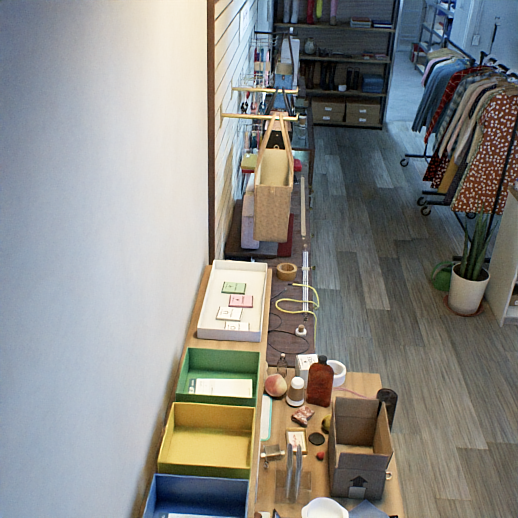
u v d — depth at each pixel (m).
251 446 1.286
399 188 6.372
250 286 1.993
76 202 0.740
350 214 5.739
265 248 2.616
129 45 0.940
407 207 5.945
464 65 5.420
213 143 1.966
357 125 8.154
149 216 1.158
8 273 0.564
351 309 4.314
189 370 1.609
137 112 1.016
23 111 0.576
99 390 0.889
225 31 2.161
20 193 0.580
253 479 1.307
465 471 3.064
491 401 3.532
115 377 0.977
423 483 2.985
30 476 0.647
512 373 3.766
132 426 1.121
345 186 6.352
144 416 1.224
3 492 0.582
